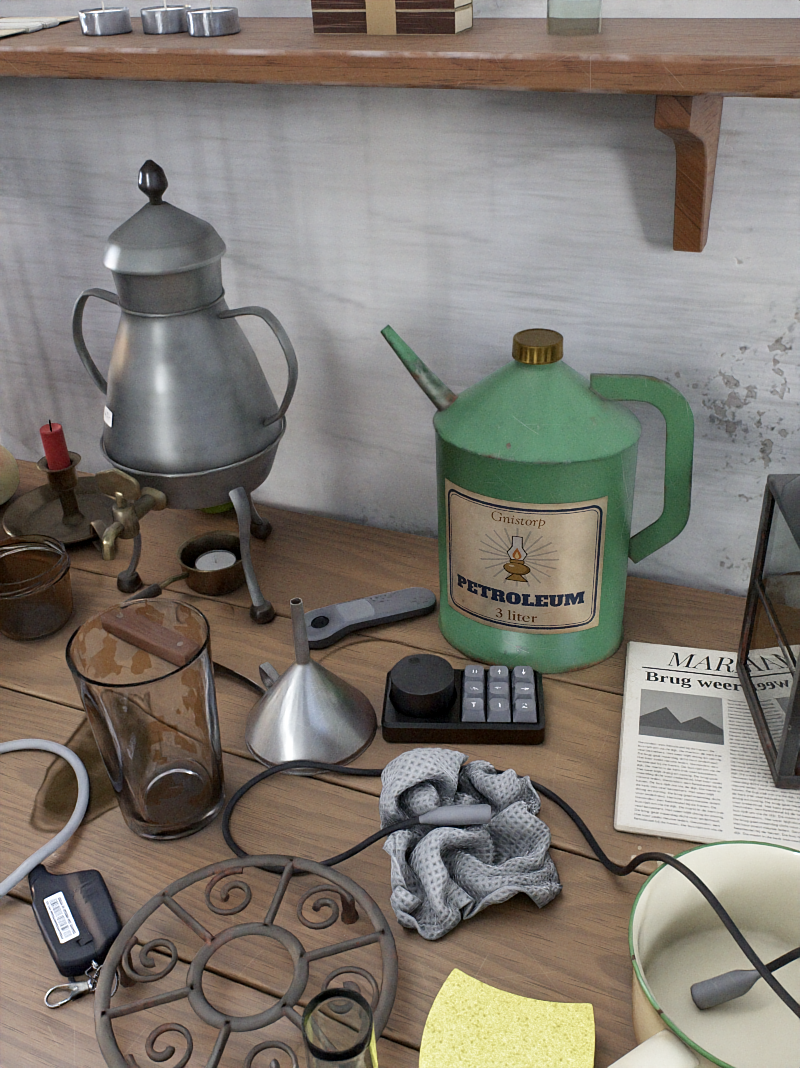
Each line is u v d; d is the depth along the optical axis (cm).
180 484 84.2
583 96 78.1
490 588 81.6
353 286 94.2
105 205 100.4
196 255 78.4
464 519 79.9
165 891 64.2
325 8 72.6
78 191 100.8
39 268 107.7
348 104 85.7
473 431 76.4
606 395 76.6
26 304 111.0
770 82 57.7
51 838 72.1
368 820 72.3
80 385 113.9
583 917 64.8
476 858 65.9
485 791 71.0
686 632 88.3
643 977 53.1
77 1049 58.9
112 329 108.1
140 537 94.6
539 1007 56.8
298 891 67.4
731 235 79.0
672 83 59.7
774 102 73.3
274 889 67.7
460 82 64.4
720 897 61.6
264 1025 56.6
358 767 76.5
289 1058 57.9
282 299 97.9
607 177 80.5
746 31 65.5
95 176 99.2
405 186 87.4
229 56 69.5
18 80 97.1
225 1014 57.3
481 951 63.1
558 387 75.4
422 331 93.8
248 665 87.0
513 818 67.7
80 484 112.7
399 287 92.4
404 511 105.1
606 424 75.5
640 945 58.2
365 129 86.2
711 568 94.4
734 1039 57.4
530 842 67.6
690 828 69.7
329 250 93.3
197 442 82.7
